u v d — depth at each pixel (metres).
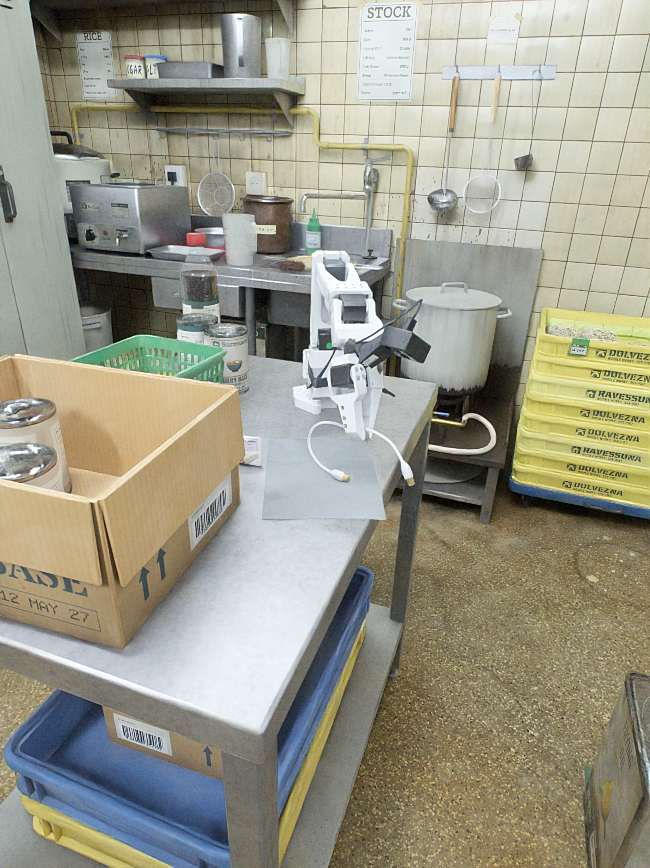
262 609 0.525
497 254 2.139
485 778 1.181
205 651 0.478
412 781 1.170
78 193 2.061
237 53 2.004
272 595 0.542
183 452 0.513
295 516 0.660
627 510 1.939
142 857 0.776
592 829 1.043
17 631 0.491
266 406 0.947
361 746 1.023
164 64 2.099
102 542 0.426
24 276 1.953
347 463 0.778
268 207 2.146
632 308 2.091
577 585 1.734
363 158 2.187
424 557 1.830
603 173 1.950
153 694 0.440
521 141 1.991
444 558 1.829
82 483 0.699
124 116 2.440
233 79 1.999
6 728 1.244
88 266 2.161
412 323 0.632
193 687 0.446
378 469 0.768
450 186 2.126
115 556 0.433
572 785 1.174
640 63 1.796
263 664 0.468
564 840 1.077
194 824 0.805
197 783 0.857
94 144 2.541
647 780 0.833
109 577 0.442
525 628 1.566
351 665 1.167
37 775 0.779
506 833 1.085
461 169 2.090
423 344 0.629
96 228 2.094
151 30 2.255
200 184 2.373
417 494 1.145
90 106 2.420
